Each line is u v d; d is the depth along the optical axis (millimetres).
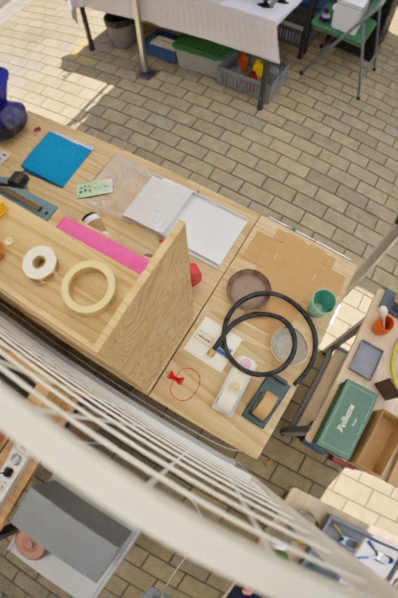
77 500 1195
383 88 2676
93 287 773
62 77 2727
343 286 1365
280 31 2750
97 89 2665
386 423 1211
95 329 746
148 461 1882
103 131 2529
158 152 2459
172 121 2544
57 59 2806
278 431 1924
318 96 2625
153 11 2172
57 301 764
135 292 721
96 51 2820
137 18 2215
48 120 1627
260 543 1145
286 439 1911
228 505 1814
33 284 776
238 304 1300
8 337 750
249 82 2497
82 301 764
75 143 1558
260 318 1329
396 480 1132
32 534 1006
